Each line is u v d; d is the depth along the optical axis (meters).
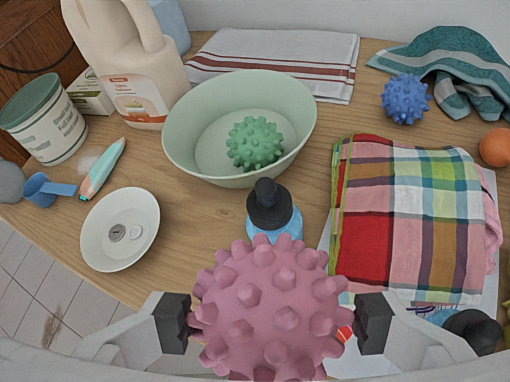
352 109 0.358
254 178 0.275
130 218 0.310
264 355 0.076
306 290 0.085
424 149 0.279
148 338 0.085
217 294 0.089
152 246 0.289
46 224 0.333
